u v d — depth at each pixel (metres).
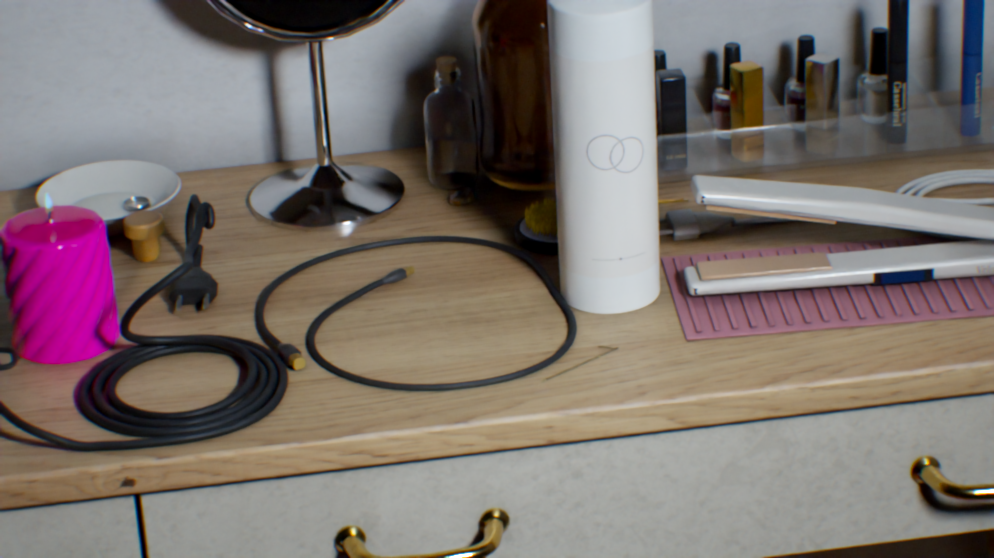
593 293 1.860
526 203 2.038
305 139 2.136
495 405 1.755
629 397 1.756
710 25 2.147
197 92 2.106
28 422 1.725
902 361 1.782
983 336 1.808
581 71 1.788
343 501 1.760
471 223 2.011
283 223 2.018
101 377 1.805
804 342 1.813
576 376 1.786
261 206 2.042
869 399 1.774
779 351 1.803
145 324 1.886
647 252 1.856
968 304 1.843
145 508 1.740
